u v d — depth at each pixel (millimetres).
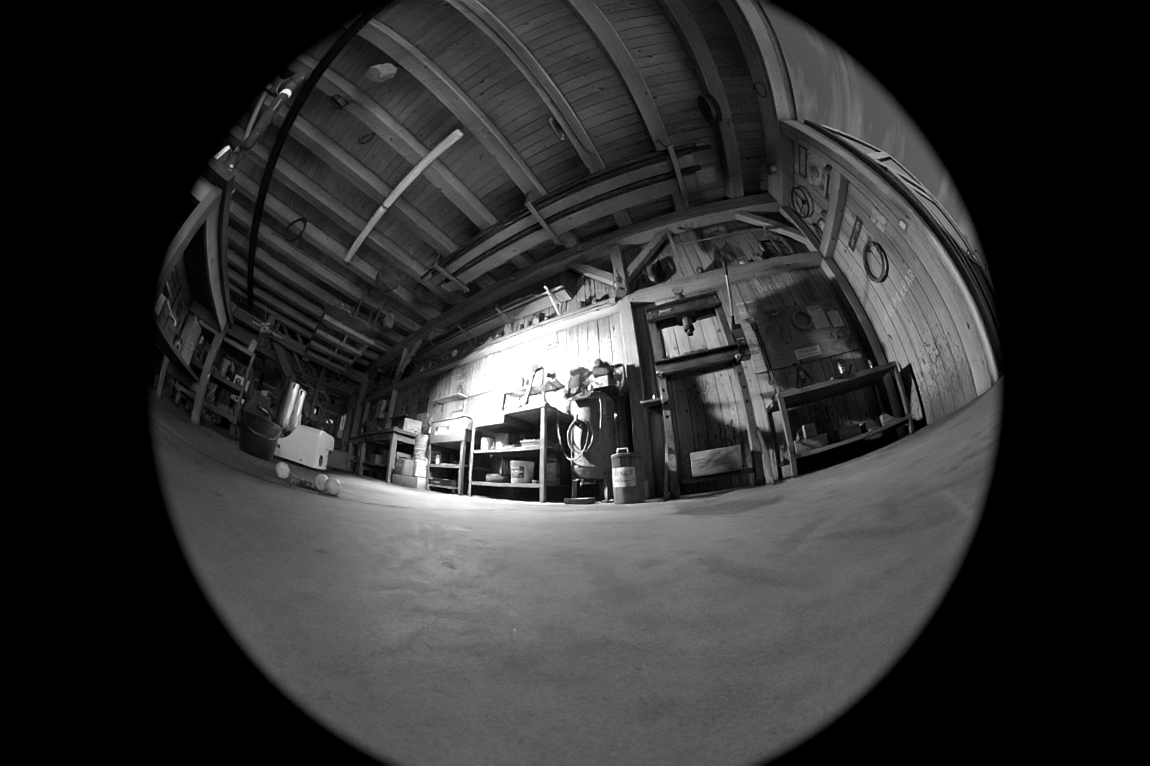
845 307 1693
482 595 171
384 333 5475
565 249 3997
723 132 1758
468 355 3999
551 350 3349
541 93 1547
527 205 2621
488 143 2069
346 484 1053
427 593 150
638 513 927
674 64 1155
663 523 601
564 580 229
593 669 77
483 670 68
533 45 1023
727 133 1754
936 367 533
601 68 1355
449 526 516
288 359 4421
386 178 2287
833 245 1629
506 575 235
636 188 2474
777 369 1980
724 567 204
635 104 1695
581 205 2699
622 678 67
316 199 1903
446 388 4234
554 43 1018
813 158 1185
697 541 349
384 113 1335
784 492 711
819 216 1678
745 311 2310
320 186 1877
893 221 556
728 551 257
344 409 7367
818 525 224
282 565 75
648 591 183
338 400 7945
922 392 732
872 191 617
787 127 1116
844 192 1028
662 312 2241
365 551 203
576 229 3625
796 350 1906
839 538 148
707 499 1173
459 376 4153
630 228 3255
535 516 920
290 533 141
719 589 154
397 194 2356
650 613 139
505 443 2586
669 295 2758
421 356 4856
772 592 115
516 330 3844
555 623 132
